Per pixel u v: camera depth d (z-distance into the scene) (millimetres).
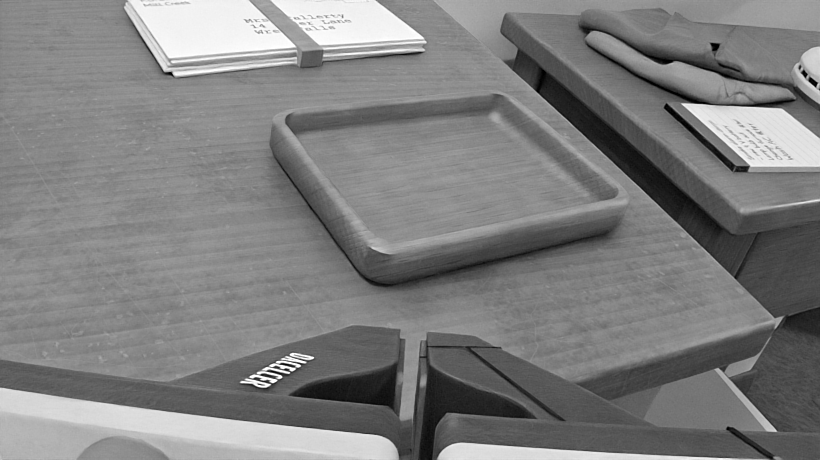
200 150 350
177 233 299
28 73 379
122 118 360
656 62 602
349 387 103
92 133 344
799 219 486
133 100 375
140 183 320
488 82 471
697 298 329
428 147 381
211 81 406
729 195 463
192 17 446
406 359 267
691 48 575
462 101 403
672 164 500
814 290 609
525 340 287
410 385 258
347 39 459
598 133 600
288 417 60
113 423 55
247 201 325
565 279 322
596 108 564
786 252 544
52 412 56
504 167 379
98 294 263
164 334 254
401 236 317
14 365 64
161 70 406
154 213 306
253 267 291
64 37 419
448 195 349
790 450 60
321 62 444
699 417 1031
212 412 59
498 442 59
